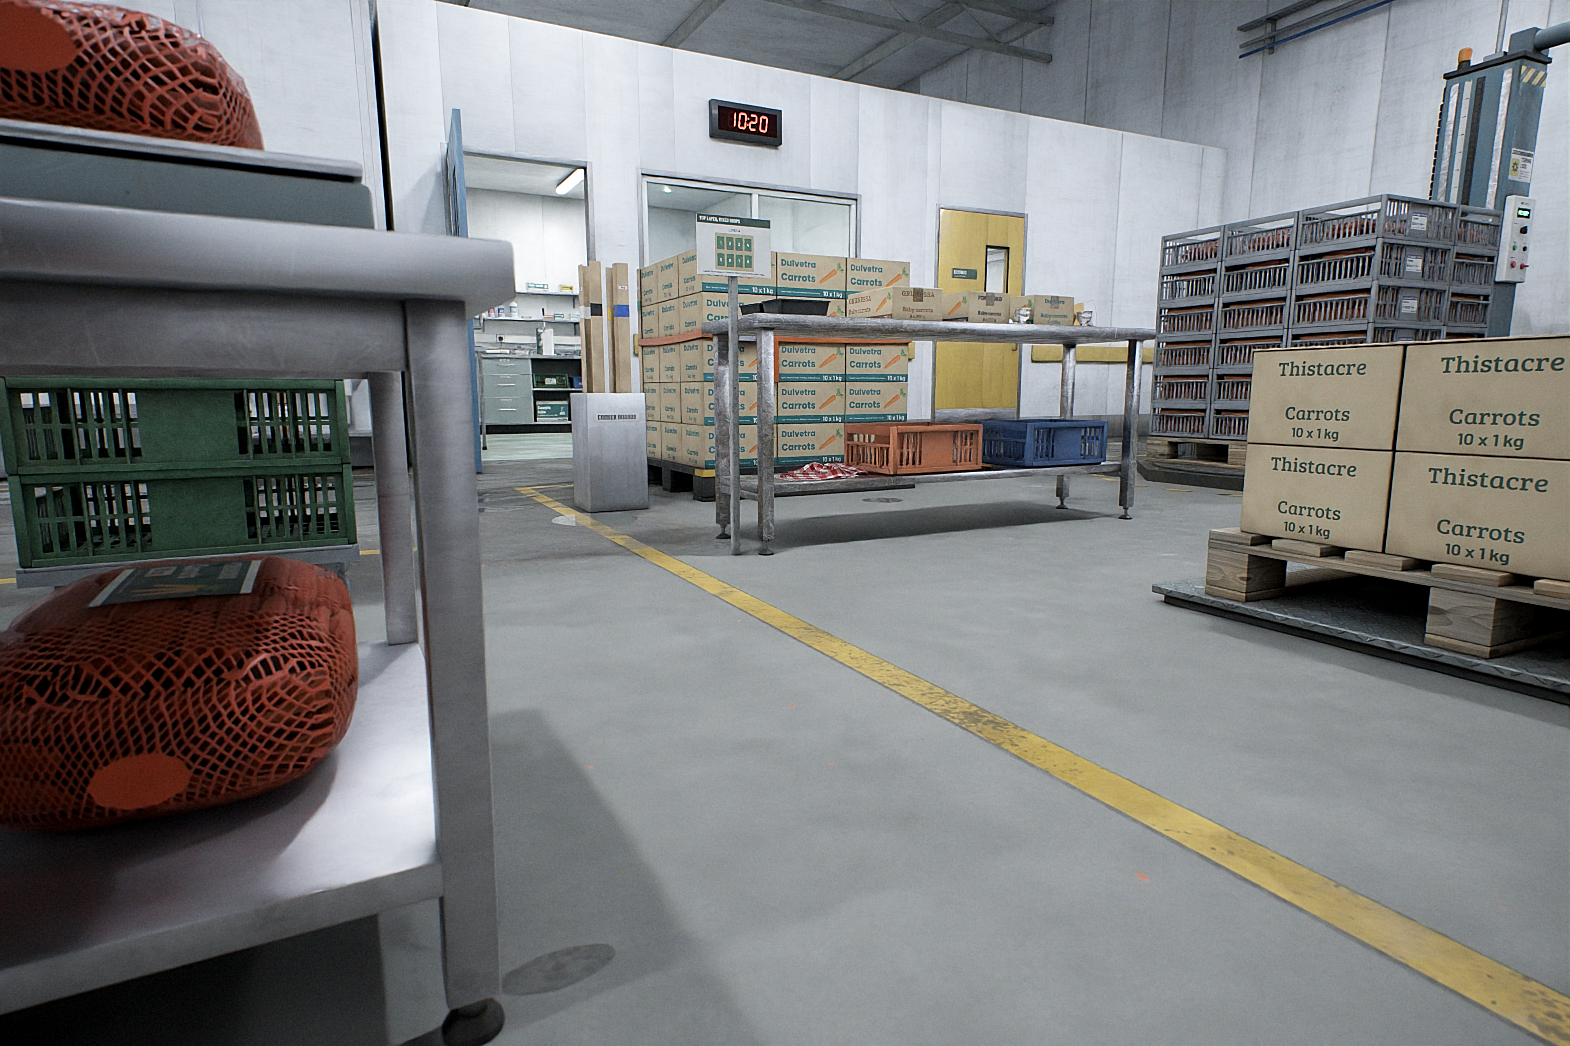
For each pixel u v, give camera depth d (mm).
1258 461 1924
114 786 641
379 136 6283
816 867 953
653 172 6530
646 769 1197
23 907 622
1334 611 1870
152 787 651
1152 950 817
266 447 1966
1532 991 773
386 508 1207
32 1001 566
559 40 6115
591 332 3611
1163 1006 745
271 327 582
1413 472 1657
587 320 3757
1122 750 1261
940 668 1625
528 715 1397
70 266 502
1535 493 1499
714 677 1576
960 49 12838
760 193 6972
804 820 1056
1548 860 983
